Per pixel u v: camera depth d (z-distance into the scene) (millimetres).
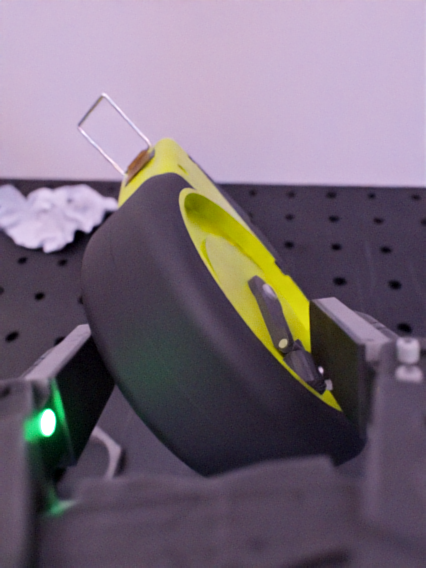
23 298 372
